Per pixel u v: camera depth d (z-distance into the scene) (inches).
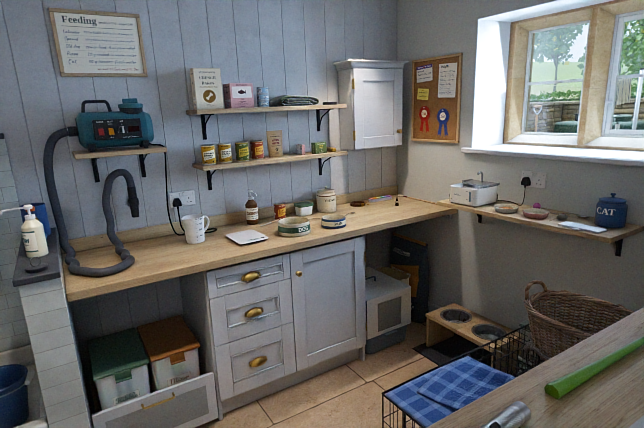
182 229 98.72
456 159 112.00
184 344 87.68
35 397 77.69
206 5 94.42
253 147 100.18
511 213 90.29
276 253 87.57
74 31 82.57
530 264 98.77
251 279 85.90
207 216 103.31
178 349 85.93
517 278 102.27
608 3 87.87
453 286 120.10
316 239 92.11
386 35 120.86
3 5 76.80
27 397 72.11
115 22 85.79
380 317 109.92
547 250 94.71
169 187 97.42
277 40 104.39
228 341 86.86
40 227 68.48
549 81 103.93
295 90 109.32
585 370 30.96
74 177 87.40
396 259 128.85
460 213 113.75
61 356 64.65
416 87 119.36
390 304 110.95
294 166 113.20
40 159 83.76
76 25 82.56
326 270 96.93
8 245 83.25
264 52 103.23
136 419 79.81
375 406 92.47
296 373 100.45
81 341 93.76
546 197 92.94
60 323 63.74
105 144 82.90
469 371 61.25
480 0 98.88
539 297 68.10
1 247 82.74
